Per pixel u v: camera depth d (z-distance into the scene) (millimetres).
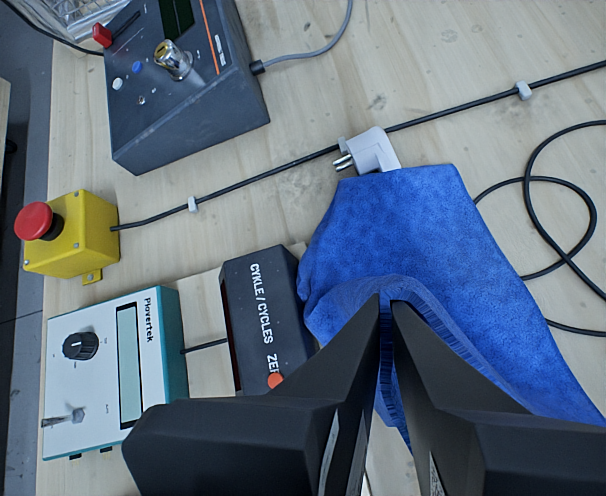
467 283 272
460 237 293
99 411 286
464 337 148
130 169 396
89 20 472
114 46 423
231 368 303
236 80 322
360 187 303
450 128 336
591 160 295
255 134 392
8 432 1265
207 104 339
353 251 291
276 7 446
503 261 282
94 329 312
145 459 53
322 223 323
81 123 471
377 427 275
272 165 374
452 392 68
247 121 374
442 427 60
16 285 1468
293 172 365
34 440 1229
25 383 1310
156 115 352
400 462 264
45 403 301
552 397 238
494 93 336
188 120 352
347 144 318
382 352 111
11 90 1902
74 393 297
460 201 303
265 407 51
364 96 372
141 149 372
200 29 347
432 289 278
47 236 343
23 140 1747
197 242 368
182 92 339
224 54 321
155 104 356
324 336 252
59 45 539
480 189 311
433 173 304
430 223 299
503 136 321
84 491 302
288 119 387
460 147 328
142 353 293
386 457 267
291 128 383
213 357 310
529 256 285
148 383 283
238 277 273
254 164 380
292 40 422
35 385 1297
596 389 248
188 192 391
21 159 1707
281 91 402
